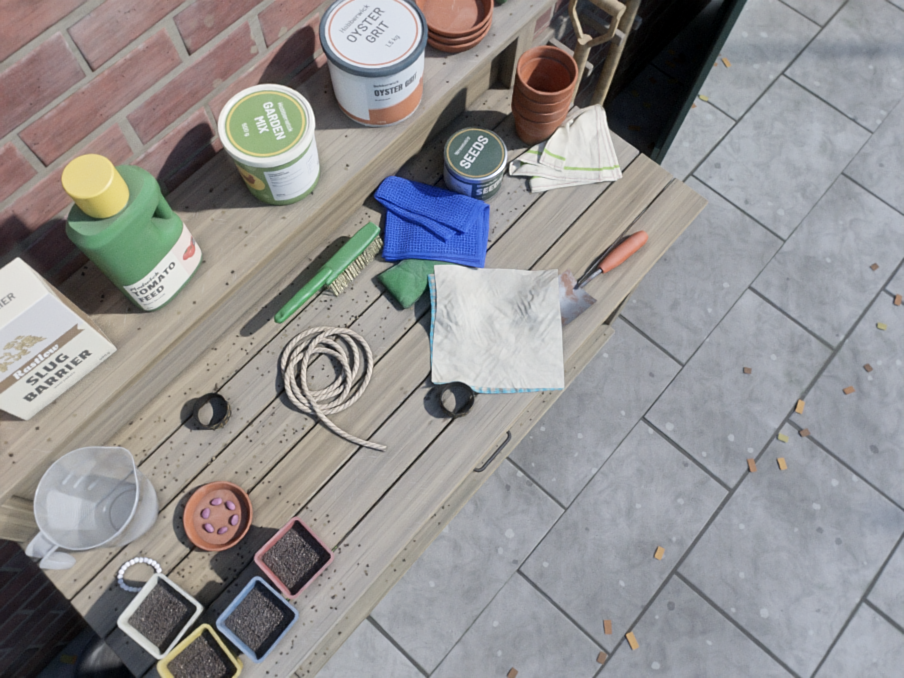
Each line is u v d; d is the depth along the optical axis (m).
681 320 2.359
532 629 2.022
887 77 2.726
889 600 2.069
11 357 0.799
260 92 0.949
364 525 1.276
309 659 1.780
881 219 2.508
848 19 2.822
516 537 2.108
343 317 1.412
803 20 2.814
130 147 0.942
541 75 1.464
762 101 2.673
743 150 2.595
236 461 1.310
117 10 0.789
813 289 2.408
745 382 2.290
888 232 2.491
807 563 2.100
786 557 2.105
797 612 2.052
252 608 1.165
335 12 0.986
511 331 1.407
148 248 0.856
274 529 1.270
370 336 1.400
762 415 2.253
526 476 2.174
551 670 1.986
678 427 2.234
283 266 1.405
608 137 1.570
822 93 2.692
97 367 0.935
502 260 1.463
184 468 1.304
